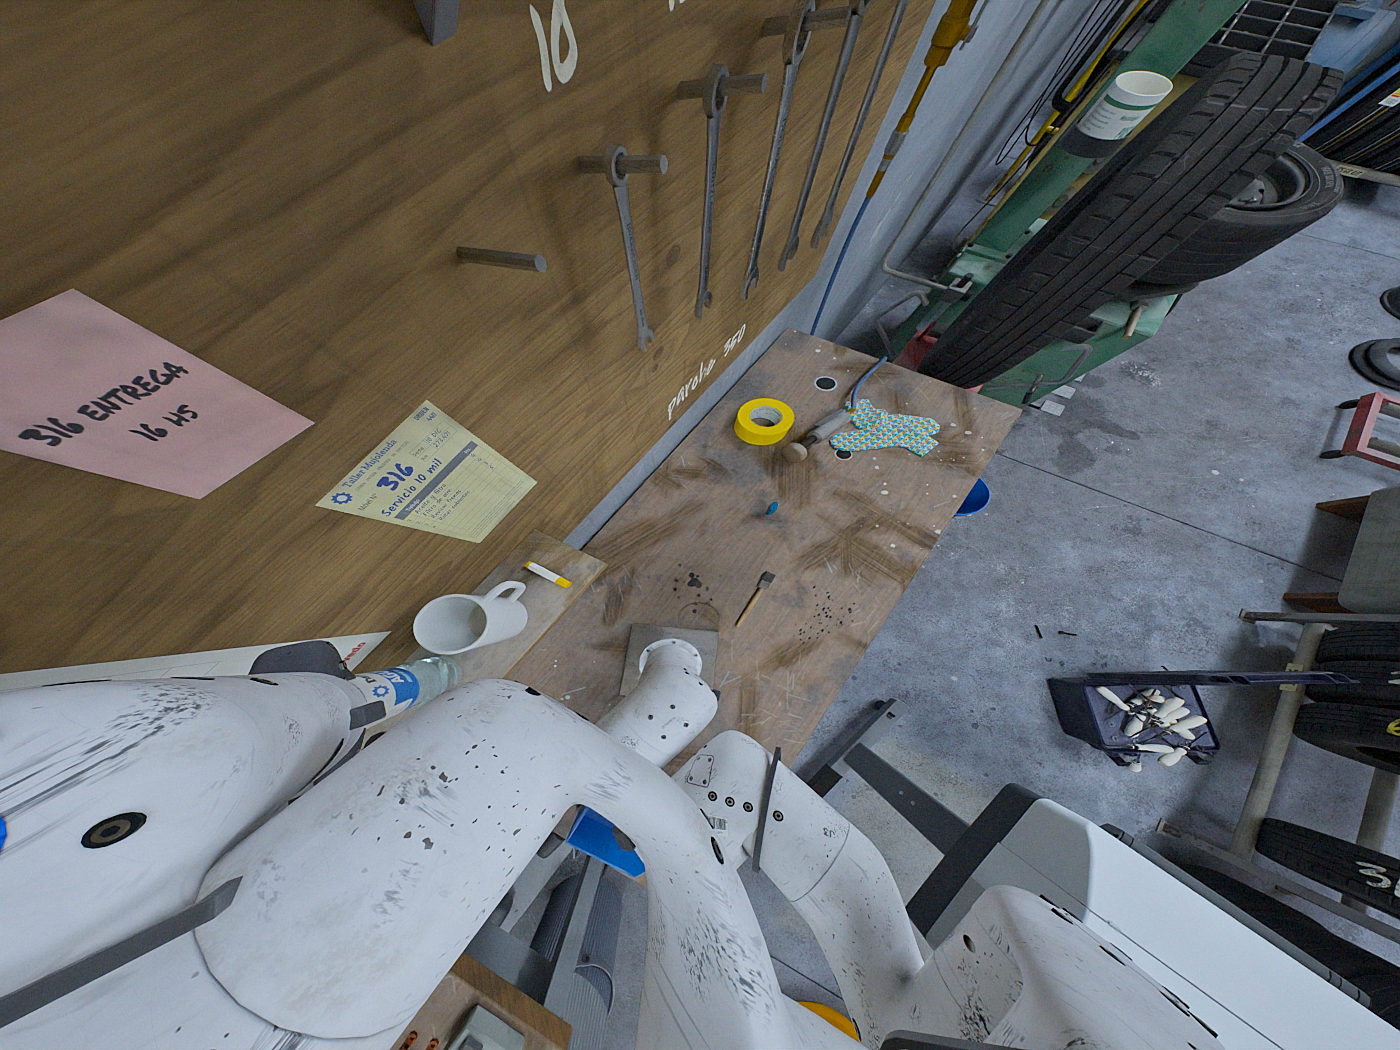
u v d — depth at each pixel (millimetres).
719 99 218
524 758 97
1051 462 1686
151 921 65
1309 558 1541
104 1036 55
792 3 243
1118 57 1145
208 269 122
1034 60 1192
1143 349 1863
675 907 103
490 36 140
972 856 672
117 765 66
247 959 63
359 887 72
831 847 237
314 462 191
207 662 217
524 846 93
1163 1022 117
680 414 622
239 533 185
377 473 225
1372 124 1849
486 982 523
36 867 57
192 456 150
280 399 162
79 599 152
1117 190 539
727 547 709
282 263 135
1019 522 1604
